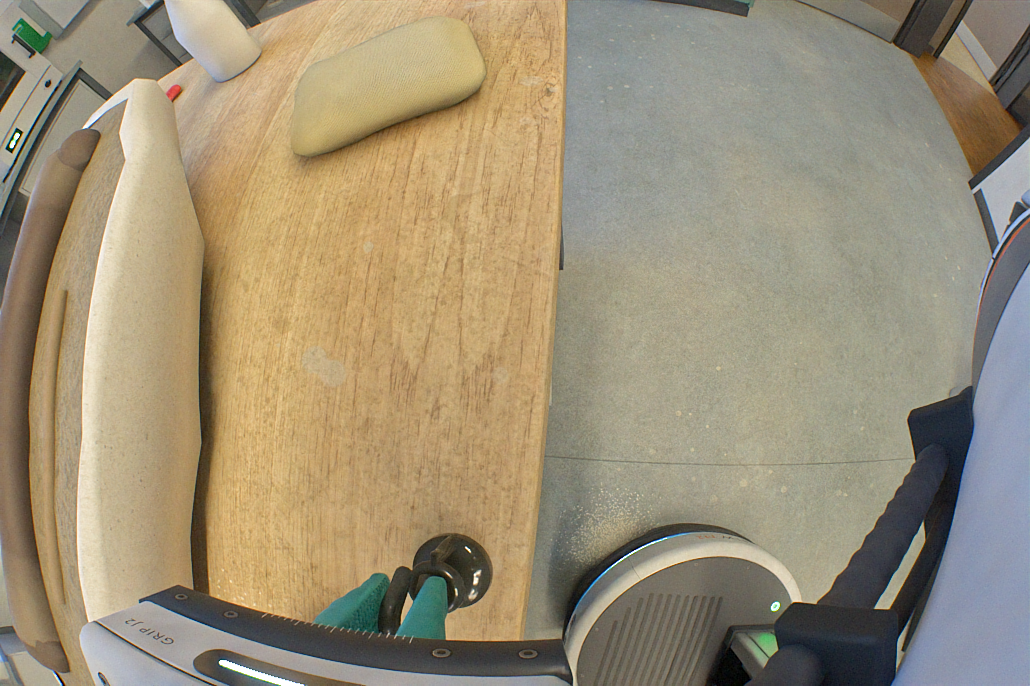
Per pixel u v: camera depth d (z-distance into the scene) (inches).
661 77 45.79
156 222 6.69
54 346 5.35
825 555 31.72
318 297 10.04
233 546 9.11
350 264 10.07
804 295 37.65
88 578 4.07
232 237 11.14
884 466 32.12
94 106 35.54
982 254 32.39
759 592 24.19
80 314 5.52
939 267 34.27
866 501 31.86
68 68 33.29
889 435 32.66
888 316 35.12
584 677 24.98
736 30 46.33
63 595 4.27
